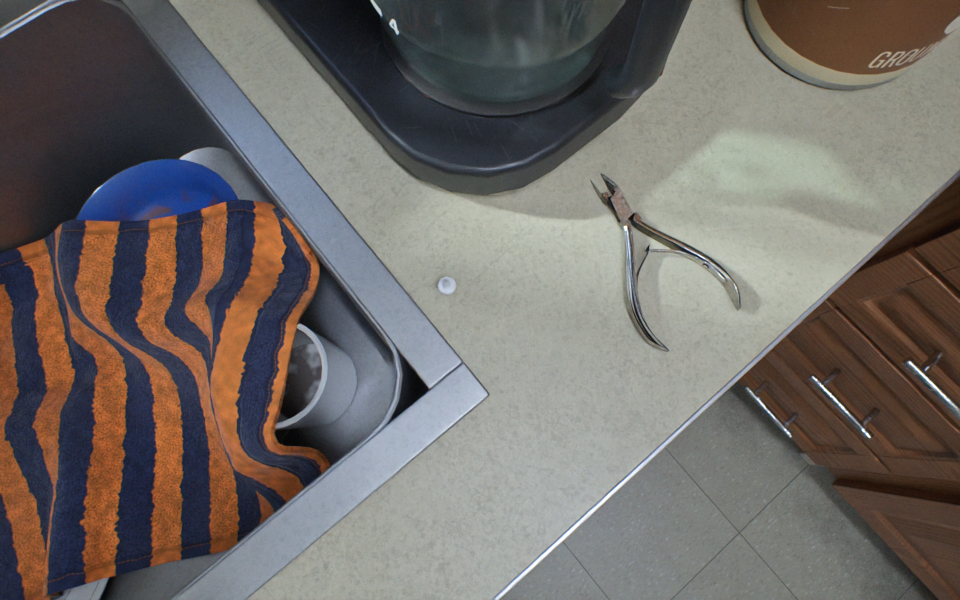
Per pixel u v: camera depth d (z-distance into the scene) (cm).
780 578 110.4
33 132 40.8
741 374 29.8
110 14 36.8
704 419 118.1
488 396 29.5
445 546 27.7
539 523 27.9
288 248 44.9
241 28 35.3
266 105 33.9
